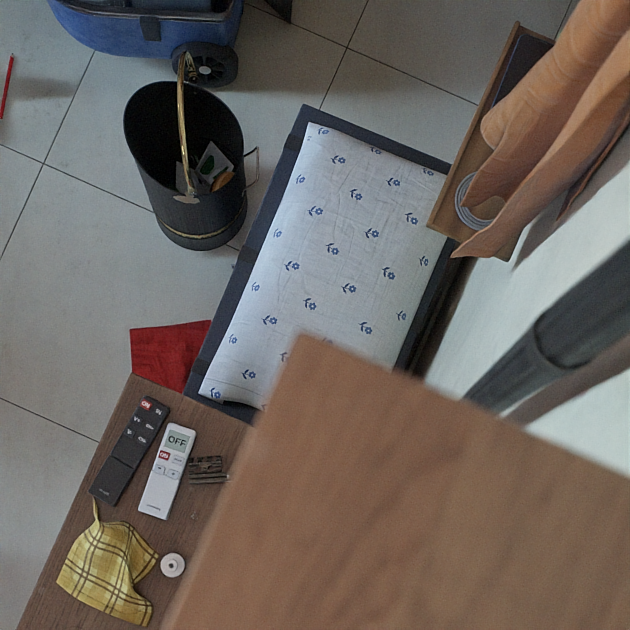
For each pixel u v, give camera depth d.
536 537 0.305
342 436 0.306
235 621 0.304
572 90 0.775
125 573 1.116
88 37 1.834
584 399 0.560
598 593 0.304
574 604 0.304
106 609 1.129
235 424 1.148
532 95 0.812
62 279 1.961
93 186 1.968
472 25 1.978
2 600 1.939
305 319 1.503
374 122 1.972
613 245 0.656
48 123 1.972
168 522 1.144
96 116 1.972
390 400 0.306
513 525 0.305
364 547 0.305
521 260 1.059
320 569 0.304
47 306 1.959
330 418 0.306
